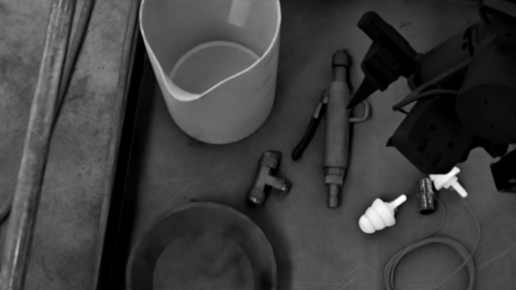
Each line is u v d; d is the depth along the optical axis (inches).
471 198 38.88
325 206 38.88
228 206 37.18
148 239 37.14
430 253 38.25
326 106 39.51
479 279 37.91
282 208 38.89
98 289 36.37
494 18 28.11
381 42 30.51
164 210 38.95
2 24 76.81
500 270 38.00
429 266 38.10
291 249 38.40
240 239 37.70
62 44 37.20
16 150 73.71
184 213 37.36
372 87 31.76
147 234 37.02
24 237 34.96
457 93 28.24
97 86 75.12
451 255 38.21
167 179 39.32
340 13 41.34
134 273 36.69
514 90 25.46
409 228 38.56
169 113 40.15
